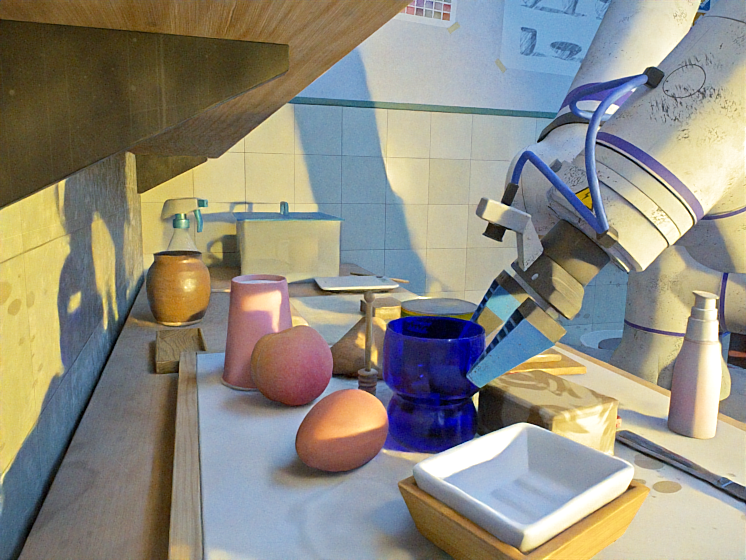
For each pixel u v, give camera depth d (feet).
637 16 2.092
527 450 1.306
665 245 1.365
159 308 3.218
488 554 0.977
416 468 1.127
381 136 5.959
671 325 3.153
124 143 0.847
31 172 0.818
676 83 1.285
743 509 1.287
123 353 2.748
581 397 1.507
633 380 2.161
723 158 1.257
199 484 1.370
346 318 3.373
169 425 1.947
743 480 1.416
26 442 1.549
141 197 5.371
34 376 1.645
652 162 1.273
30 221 1.654
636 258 1.336
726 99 1.231
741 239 1.581
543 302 1.354
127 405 2.114
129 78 0.836
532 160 1.375
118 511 1.437
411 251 6.261
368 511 1.254
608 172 1.318
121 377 2.413
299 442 1.354
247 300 1.951
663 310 3.167
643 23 2.071
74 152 0.830
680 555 1.121
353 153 5.900
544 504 1.159
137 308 3.719
